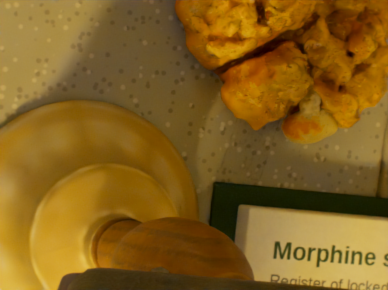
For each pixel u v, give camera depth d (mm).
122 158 272
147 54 311
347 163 333
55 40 302
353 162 334
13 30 298
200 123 317
